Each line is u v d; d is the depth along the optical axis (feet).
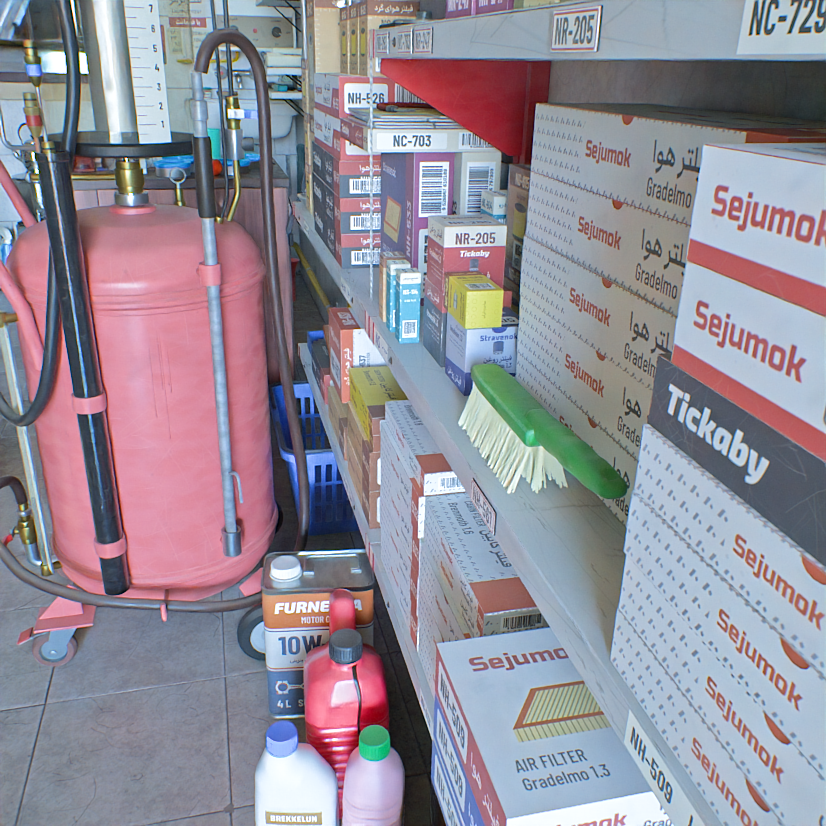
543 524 2.076
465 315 2.746
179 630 5.125
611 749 1.957
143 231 4.038
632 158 1.895
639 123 1.855
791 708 1.078
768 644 1.114
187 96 12.248
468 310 2.738
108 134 4.287
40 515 4.535
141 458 4.226
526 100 3.472
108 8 3.861
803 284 0.996
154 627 5.148
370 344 4.803
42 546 4.665
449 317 2.953
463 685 2.145
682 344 1.272
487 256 2.993
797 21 0.953
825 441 0.987
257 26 11.486
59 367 4.073
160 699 4.576
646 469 1.402
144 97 3.845
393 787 3.384
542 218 2.441
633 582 1.485
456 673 2.186
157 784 4.046
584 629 1.694
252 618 4.708
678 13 1.184
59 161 3.512
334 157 4.493
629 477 2.030
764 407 1.092
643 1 1.273
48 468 4.464
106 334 3.950
